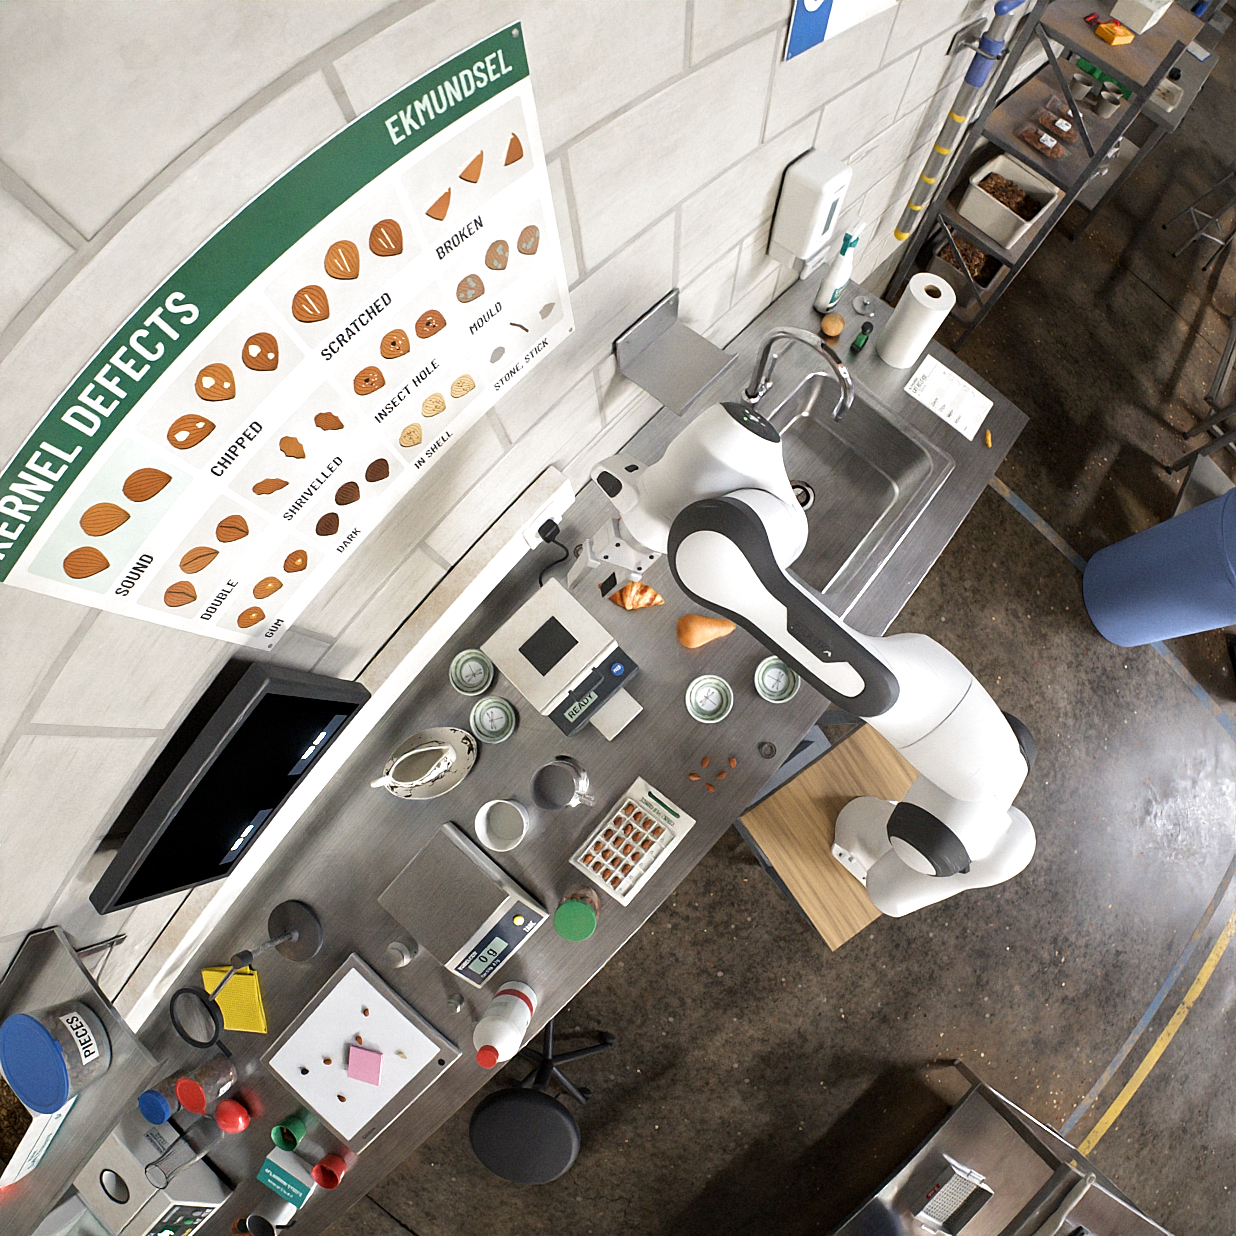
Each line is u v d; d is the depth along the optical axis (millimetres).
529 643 1049
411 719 1165
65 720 450
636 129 550
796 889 1169
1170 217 2577
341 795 1136
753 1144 1767
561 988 1067
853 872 1164
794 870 1176
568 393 912
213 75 228
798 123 782
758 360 1065
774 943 1916
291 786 829
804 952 1908
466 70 348
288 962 1068
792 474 1434
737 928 1928
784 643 506
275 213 327
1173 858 1926
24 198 195
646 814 1119
